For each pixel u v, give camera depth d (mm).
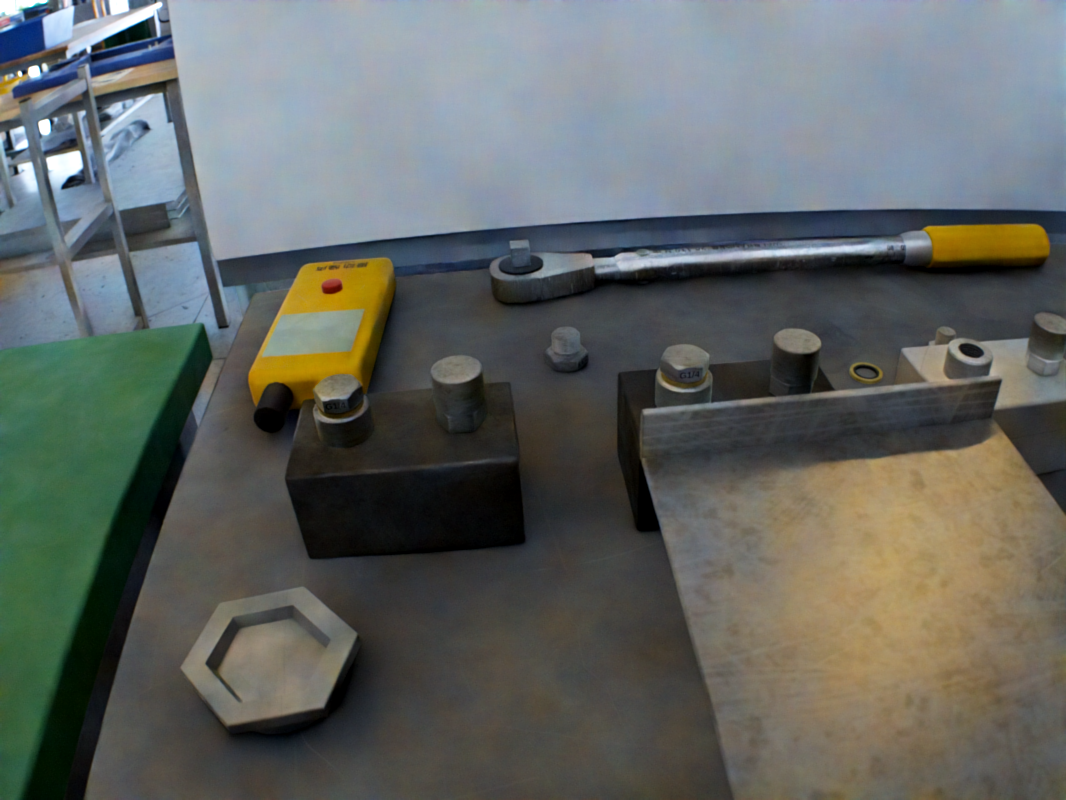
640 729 292
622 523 386
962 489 147
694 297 564
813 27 717
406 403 386
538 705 304
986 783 95
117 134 4333
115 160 4135
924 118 775
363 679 316
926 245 571
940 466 153
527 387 483
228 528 392
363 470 348
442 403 357
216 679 292
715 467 157
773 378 373
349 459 354
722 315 542
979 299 552
